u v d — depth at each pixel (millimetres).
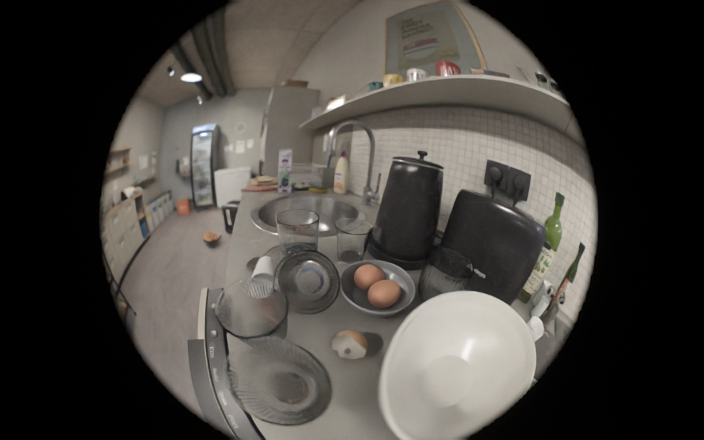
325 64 1053
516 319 84
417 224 291
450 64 211
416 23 232
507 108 180
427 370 107
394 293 203
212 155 2267
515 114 175
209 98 1872
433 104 404
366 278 230
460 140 375
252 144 3162
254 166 3418
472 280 226
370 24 448
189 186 2513
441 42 230
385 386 61
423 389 83
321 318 194
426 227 294
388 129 630
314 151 1411
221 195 2710
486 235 204
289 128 1222
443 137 426
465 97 263
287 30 770
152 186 1453
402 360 118
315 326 180
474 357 99
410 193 284
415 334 142
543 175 154
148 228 1094
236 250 304
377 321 196
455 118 364
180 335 407
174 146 1815
